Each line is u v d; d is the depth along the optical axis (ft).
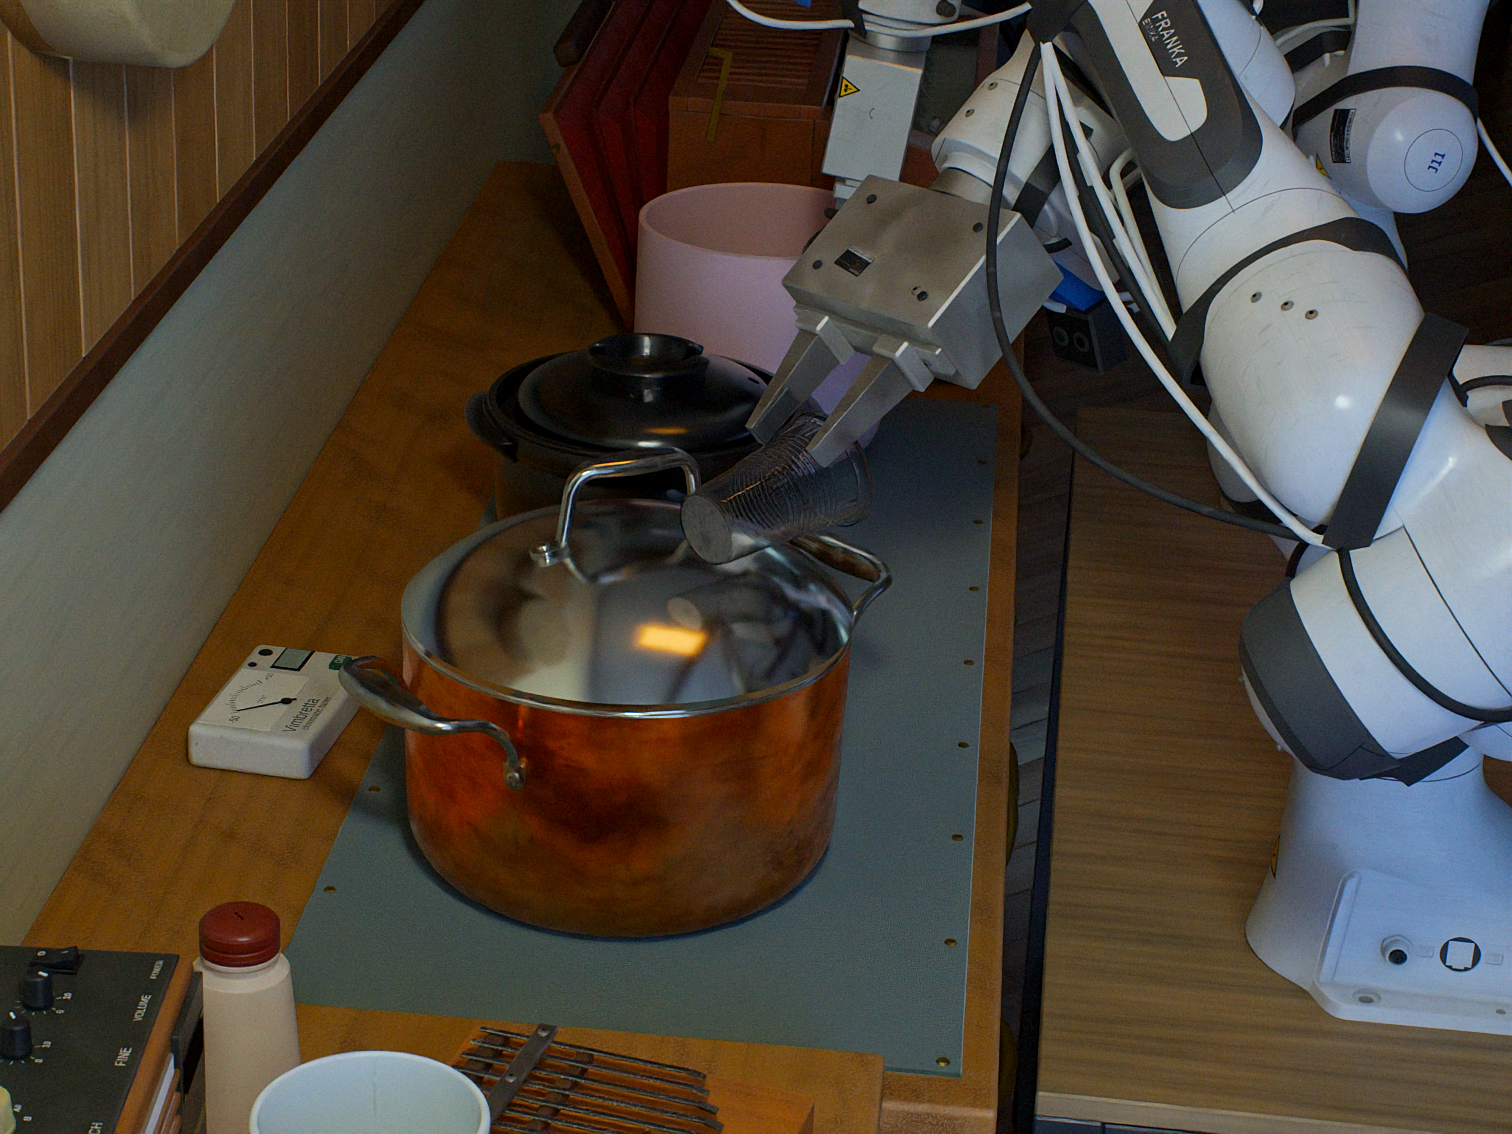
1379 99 7.743
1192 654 7.611
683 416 7.013
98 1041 4.461
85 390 5.624
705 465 6.943
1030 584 14.103
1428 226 19.537
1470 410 5.744
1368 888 6.060
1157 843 6.709
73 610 5.961
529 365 7.420
